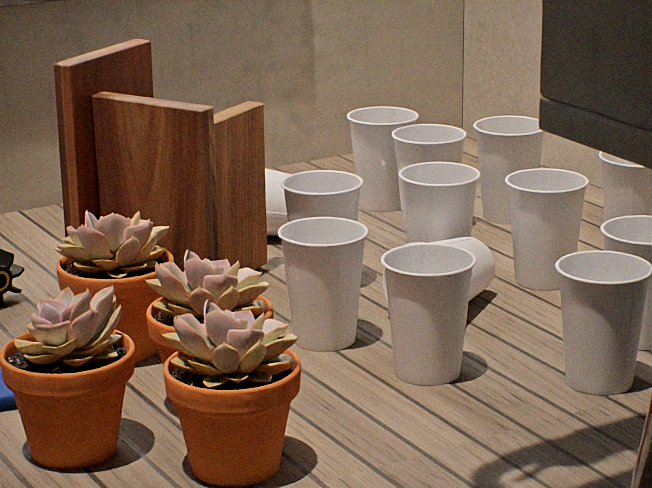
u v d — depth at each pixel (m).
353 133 1.985
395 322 1.504
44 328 1.314
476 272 1.665
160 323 1.414
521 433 1.414
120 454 1.385
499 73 2.229
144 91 1.746
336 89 2.206
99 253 1.533
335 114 2.216
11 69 1.968
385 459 1.371
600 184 2.083
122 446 1.400
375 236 1.914
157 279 1.455
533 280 1.739
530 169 1.769
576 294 1.458
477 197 2.052
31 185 2.021
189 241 1.658
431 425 1.432
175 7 2.054
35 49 1.976
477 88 2.279
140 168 1.663
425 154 1.880
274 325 1.338
